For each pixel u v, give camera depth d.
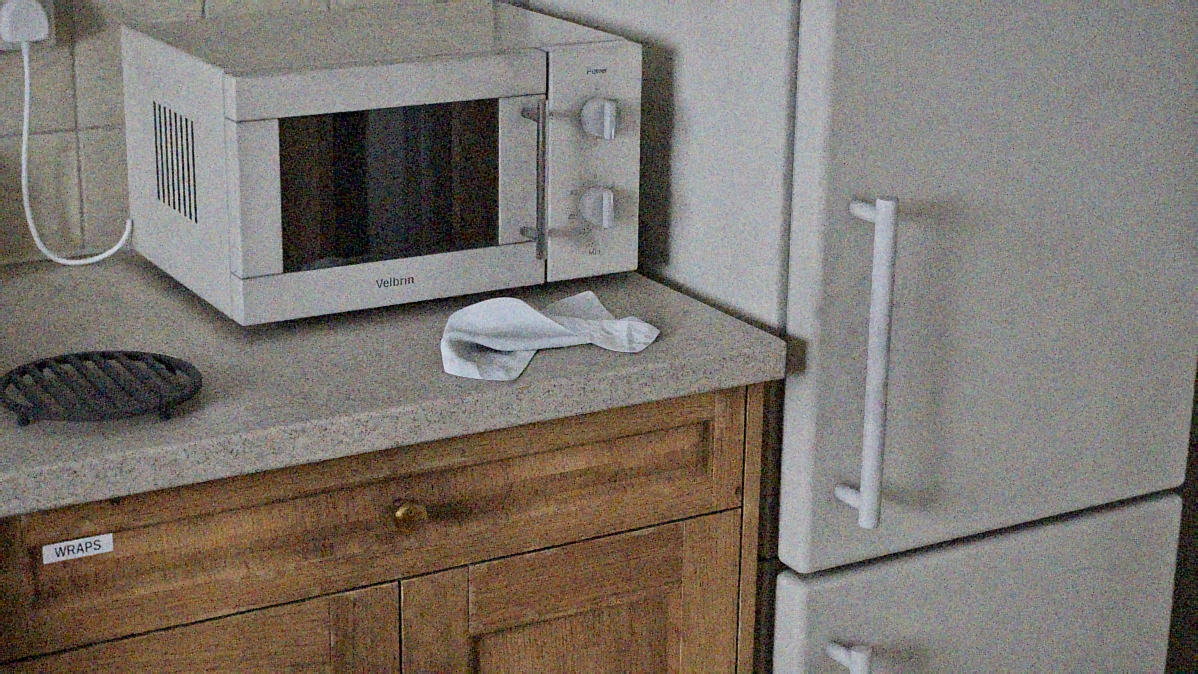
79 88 2.303
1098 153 2.243
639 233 2.376
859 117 2.068
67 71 2.291
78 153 2.322
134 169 2.275
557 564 2.063
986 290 2.214
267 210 2.031
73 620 1.818
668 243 2.325
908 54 2.078
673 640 2.168
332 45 2.145
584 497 2.063
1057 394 2.307
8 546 1.770
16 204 2.302
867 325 2.144
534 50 2.147
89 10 2.286
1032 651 2.396
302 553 1.920
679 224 2.300
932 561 2.280
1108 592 2.434
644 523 2.104
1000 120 2.161
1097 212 2.265
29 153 2.294
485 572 2.023
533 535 2.040
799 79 2.072
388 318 2.136
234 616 1.898
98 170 2.338
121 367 1.972
